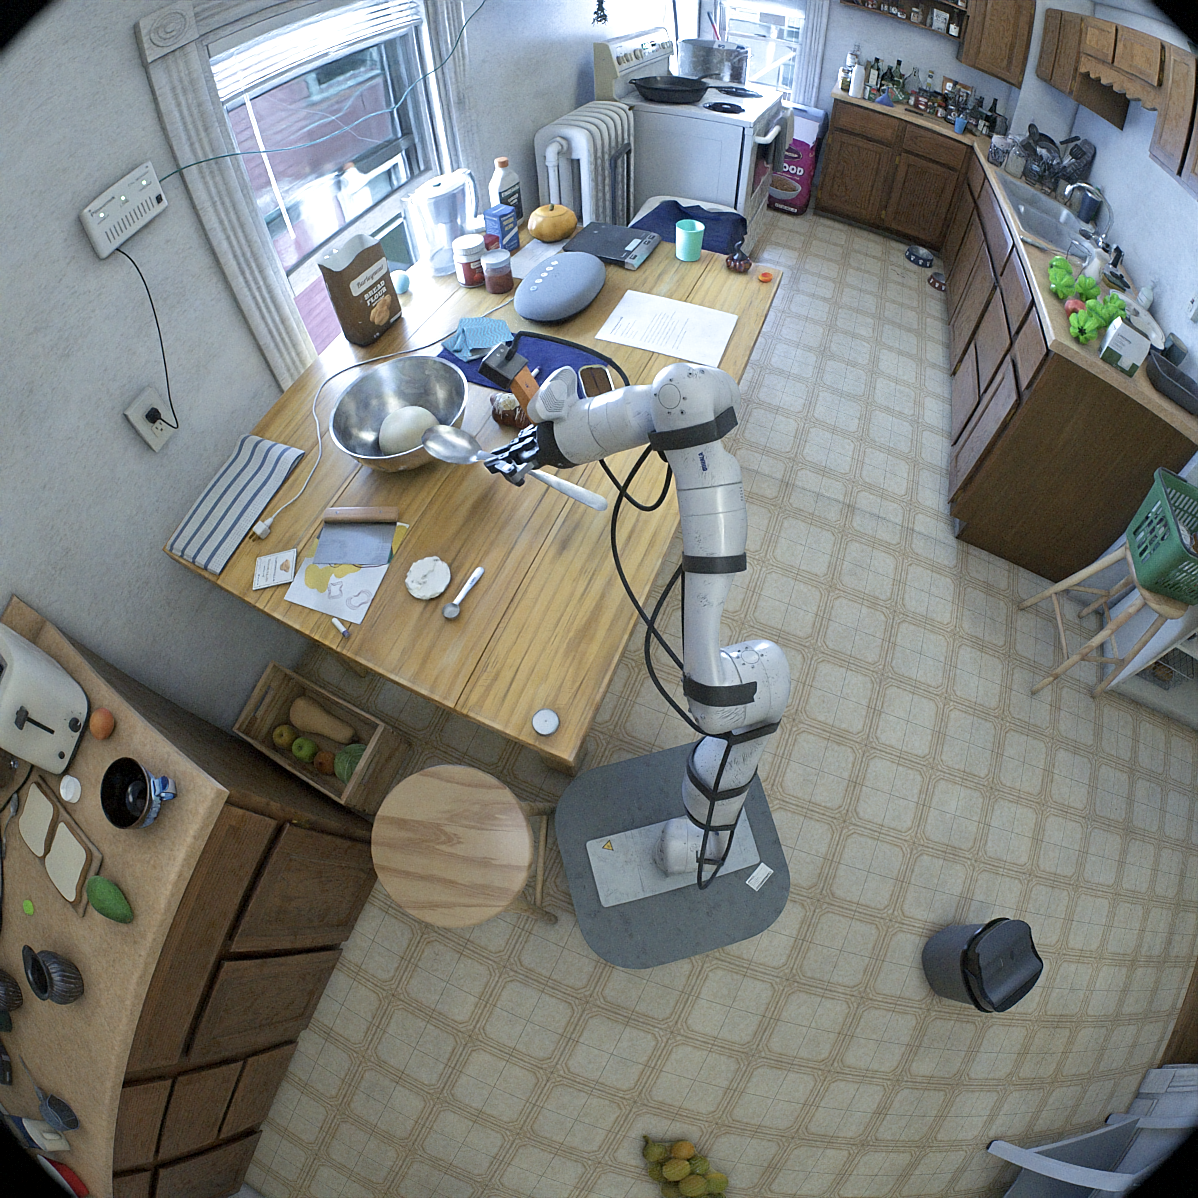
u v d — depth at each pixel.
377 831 1.003
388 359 1.244
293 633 1.663
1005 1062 1.019
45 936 0.502
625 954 1.077
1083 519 1.504
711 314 1.286
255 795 0.802
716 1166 0.986
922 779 1.503
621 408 0.611
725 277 1.372
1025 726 1.550
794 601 1.792
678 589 1.822
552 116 1.794
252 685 1.534
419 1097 1.104
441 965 1.305
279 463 1.085
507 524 1.010
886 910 1.331
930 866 1.378
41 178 0.420
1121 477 1.293
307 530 1.020
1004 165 1.895
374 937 1.335
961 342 2.070
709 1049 1.181
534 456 0.704
